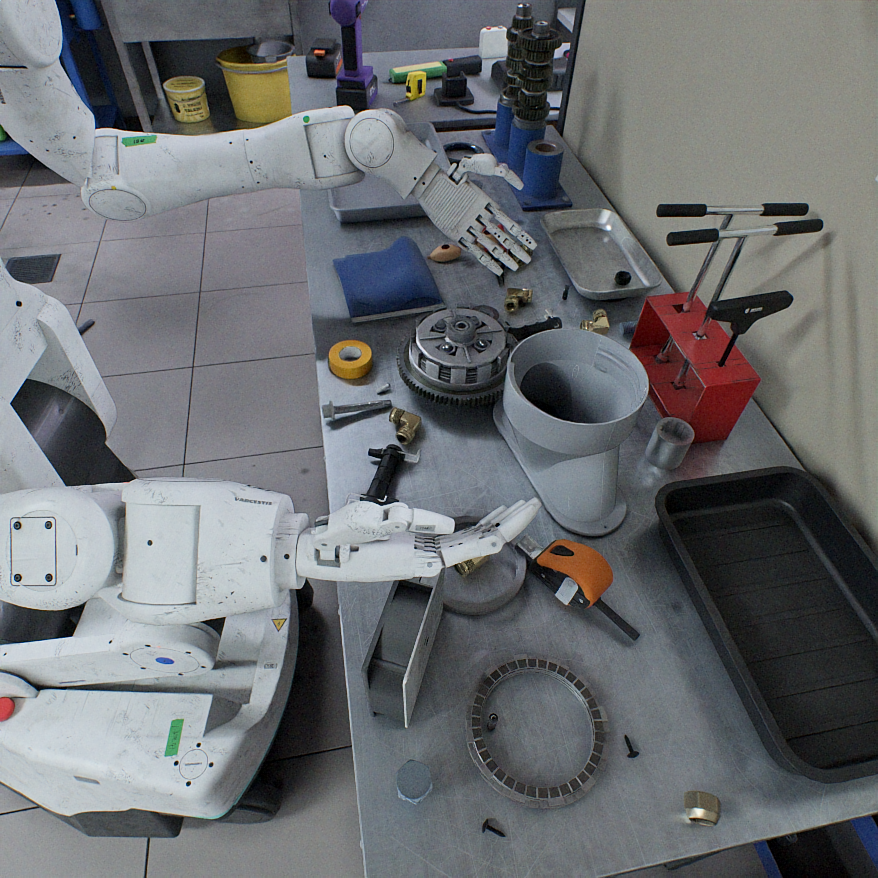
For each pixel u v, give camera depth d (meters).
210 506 0.419
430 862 0.510
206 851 1.264
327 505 1.824
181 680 1.192
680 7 0.942
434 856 0.512
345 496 0.748
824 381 0.758
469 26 3.305
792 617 0.650
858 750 0.567
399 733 0.574
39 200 2.935
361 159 0.829
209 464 1.917
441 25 3.277
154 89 3.254
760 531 0.720
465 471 0.776
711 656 0.626
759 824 0.531
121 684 1.185
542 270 1.064
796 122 0.748
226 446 1.965
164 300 2.450
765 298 0.678
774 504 0.744
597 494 0.700
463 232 0.898
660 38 1.005
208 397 2.105
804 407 0.796
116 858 1.254
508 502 0.746
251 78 2.901
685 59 0.947
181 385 2.141
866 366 0.694
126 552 0.425
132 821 1.173
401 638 0.510
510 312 0.987
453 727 0.578
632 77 1.105
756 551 0.703
